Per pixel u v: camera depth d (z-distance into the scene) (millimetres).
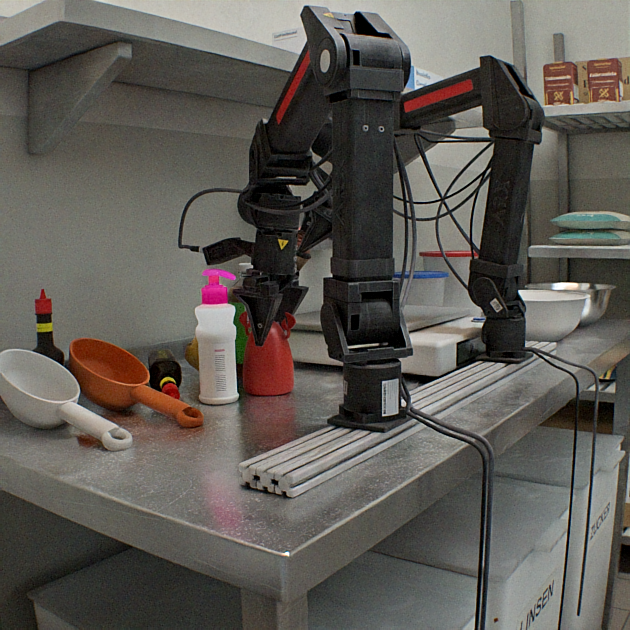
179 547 551
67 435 788
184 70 1033
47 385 871
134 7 1111
